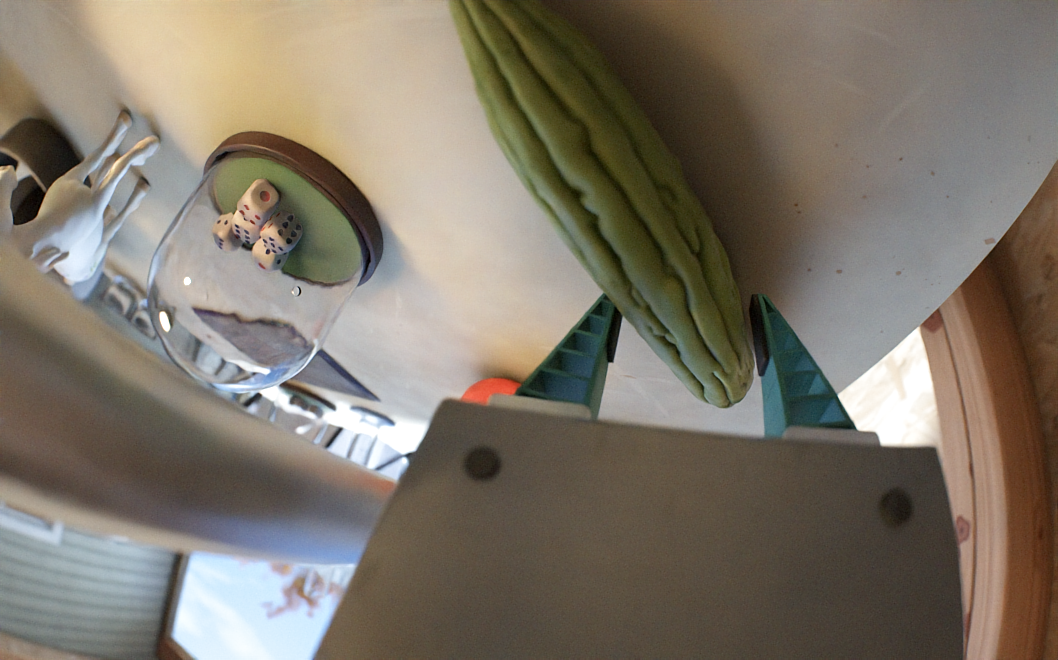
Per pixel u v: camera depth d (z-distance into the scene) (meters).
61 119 0.111
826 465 0.051
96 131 0.121
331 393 0.463
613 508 0.056
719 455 0.058
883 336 0.130
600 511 0.056
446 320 0.217
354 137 0.118
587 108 0.068
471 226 0.146
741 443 0.059
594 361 0.113
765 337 0.109
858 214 0.091
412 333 0.243
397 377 0.329
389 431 0.579
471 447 0.070
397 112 0.106
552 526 0.056
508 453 0.067
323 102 0.106
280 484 0.052
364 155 0.124
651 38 0.072
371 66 0.093
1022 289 0.170
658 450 0.062
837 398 0.083
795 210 0.099
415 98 0.101
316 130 0.117
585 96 0.067
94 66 0.084
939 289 0.097
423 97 0.100
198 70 0.094
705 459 0.058
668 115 0.089
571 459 0.064
